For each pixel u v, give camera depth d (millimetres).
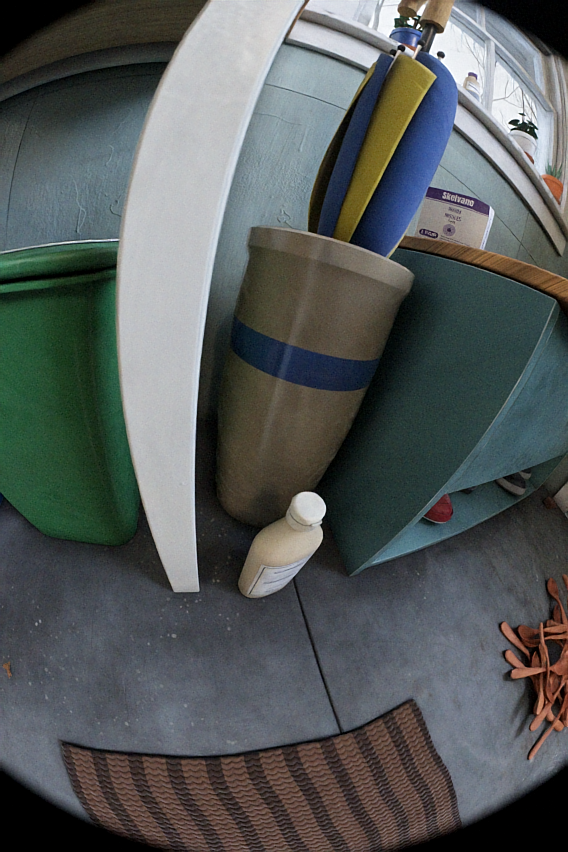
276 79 181
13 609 148
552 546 436
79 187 231
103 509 230
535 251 455
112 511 243
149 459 127
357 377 245
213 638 239
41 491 189
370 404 349
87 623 194
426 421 252
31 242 250
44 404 132
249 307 228
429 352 249
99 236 300
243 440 292
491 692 151
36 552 233
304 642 256
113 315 147
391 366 309
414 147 111
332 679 213
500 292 159
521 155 225
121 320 82
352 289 189
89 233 290
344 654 245
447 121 88
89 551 276
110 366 164
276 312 211
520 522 511
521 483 521
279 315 211
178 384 105
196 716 144
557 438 315
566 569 358
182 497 151
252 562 237
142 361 95
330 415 262
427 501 239
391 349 309
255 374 247
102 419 174
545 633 214
